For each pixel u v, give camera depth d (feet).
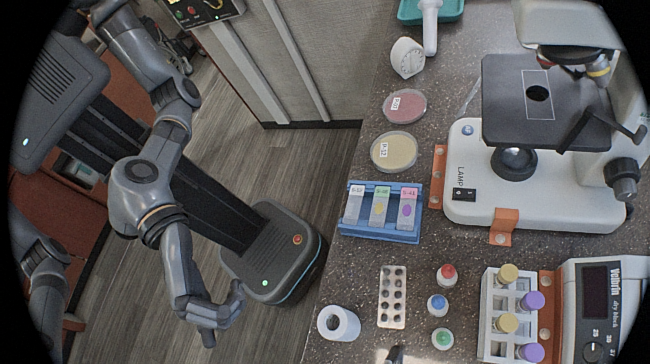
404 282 1.437
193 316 1.028
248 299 4.914
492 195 1.329
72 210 5.976
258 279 4.109
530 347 0.857
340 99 5.316
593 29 0.610
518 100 0.987
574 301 1.013
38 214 5.244
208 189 3.449
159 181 1.186
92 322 5.834
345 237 1.658
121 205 1.104
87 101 1.676
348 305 1.473
